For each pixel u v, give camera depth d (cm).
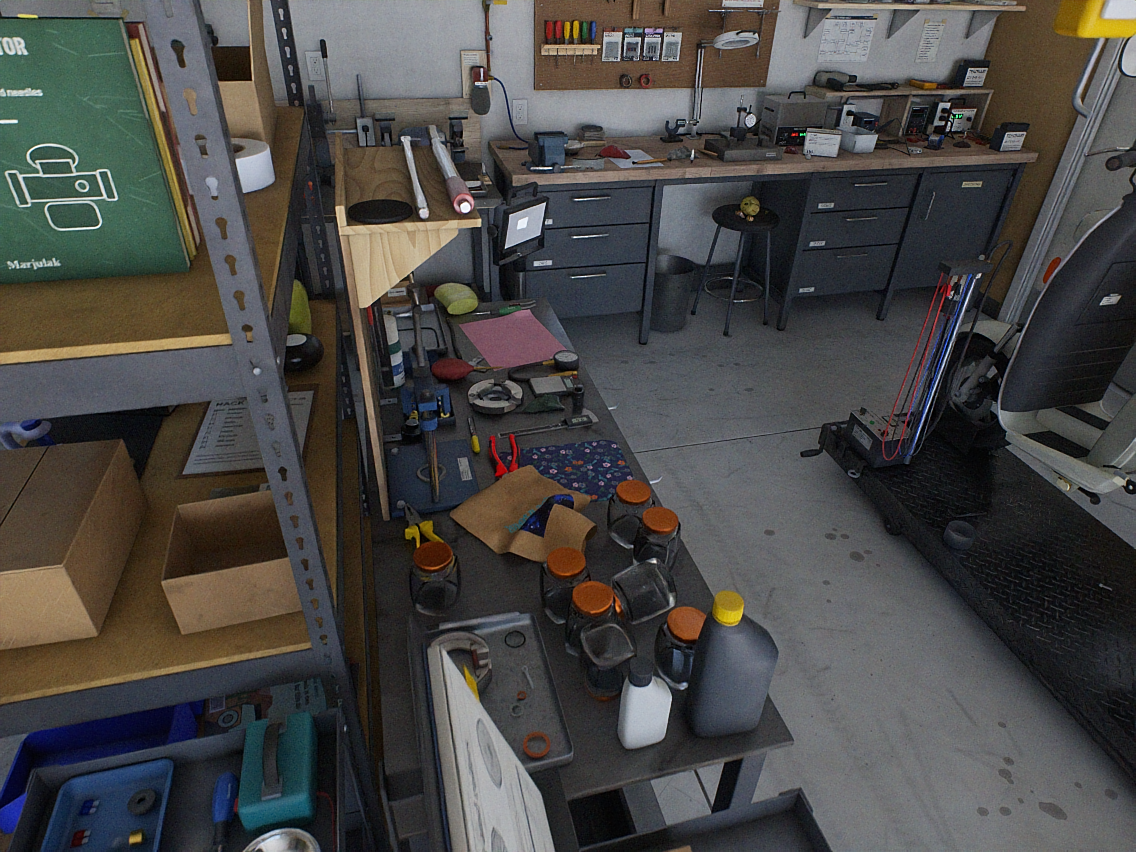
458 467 146.7
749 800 111.3
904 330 400.4
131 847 91.6
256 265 75.5
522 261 224.7
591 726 101.0
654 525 120.5
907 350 380.8
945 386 279.6
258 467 138.0
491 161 363.6
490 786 53.3
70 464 114.7
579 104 359.2
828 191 357.8
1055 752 192.8
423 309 207.6
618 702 104.3
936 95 386.1
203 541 117.6
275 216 108.1
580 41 341.2
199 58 62.6
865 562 249.8
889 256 389.2
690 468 290.9
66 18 75.1
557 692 102.9
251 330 77.8
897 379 355.2
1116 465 201.5
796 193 369.9
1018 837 174.1
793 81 380.5
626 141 365.0
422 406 123.7
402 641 112.1
